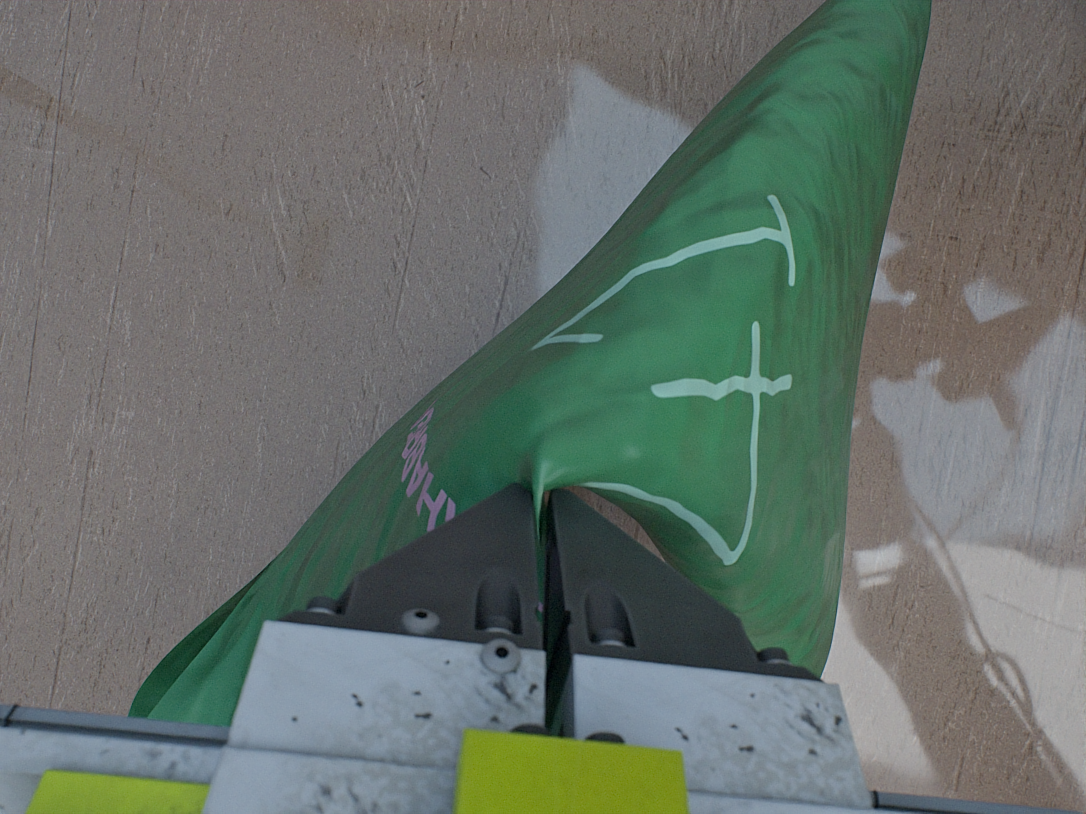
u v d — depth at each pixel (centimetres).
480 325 53.0
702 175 26.5
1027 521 49.4
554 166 52.8
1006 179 50.1
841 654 50.2
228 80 55.2
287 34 54.9
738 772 12.3
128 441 55.1
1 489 55.9
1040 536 49.3
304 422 53.9
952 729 49.5
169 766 12.1
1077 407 49.3
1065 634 49.0
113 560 54.9
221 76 55.2
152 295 55.2
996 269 50.0
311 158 54.4
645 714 12.8
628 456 19.5
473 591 14.9
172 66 55.6
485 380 24.8
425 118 53.8
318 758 11.4
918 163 50.6
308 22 54.7
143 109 55.7
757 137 27.0
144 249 55.4
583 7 53.0
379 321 53.7
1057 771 48.8
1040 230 49.8
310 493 53.8
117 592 54.8
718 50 52.0
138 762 12.1
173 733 13.0
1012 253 49.9
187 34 55.5
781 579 28.2
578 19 53.0
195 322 54.9
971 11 50.6
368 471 33.3
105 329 55.5
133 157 55.7
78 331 55.7
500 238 53.0
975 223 50.2
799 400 26.5
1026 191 50.0
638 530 51.6
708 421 21.6
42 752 12.0
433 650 13.0
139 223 55.5
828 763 12.6
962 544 49.7
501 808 10.2
